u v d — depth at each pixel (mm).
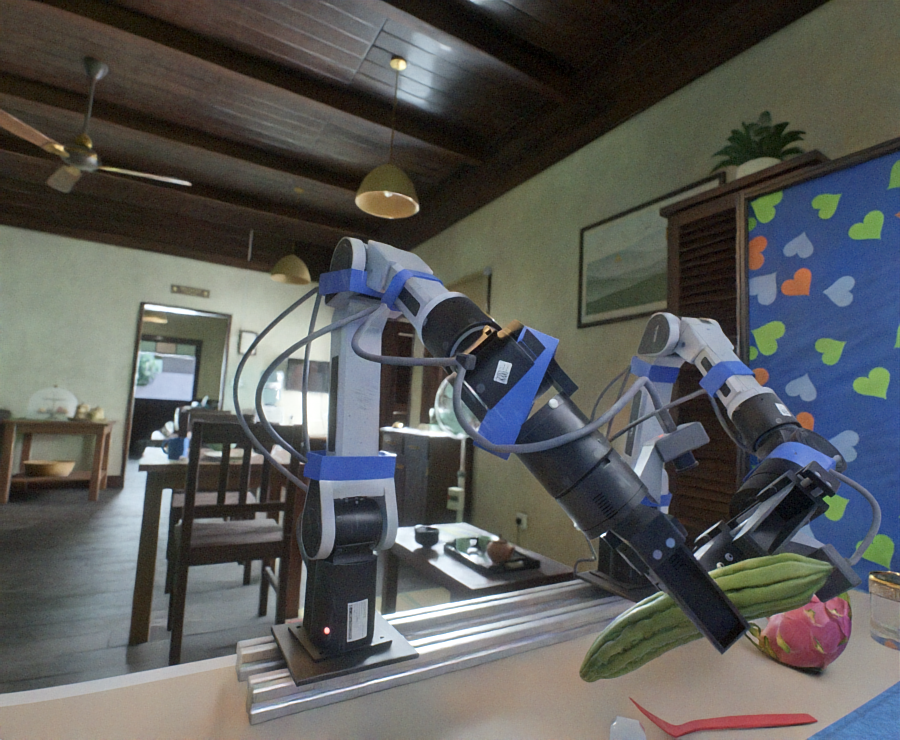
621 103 2702
